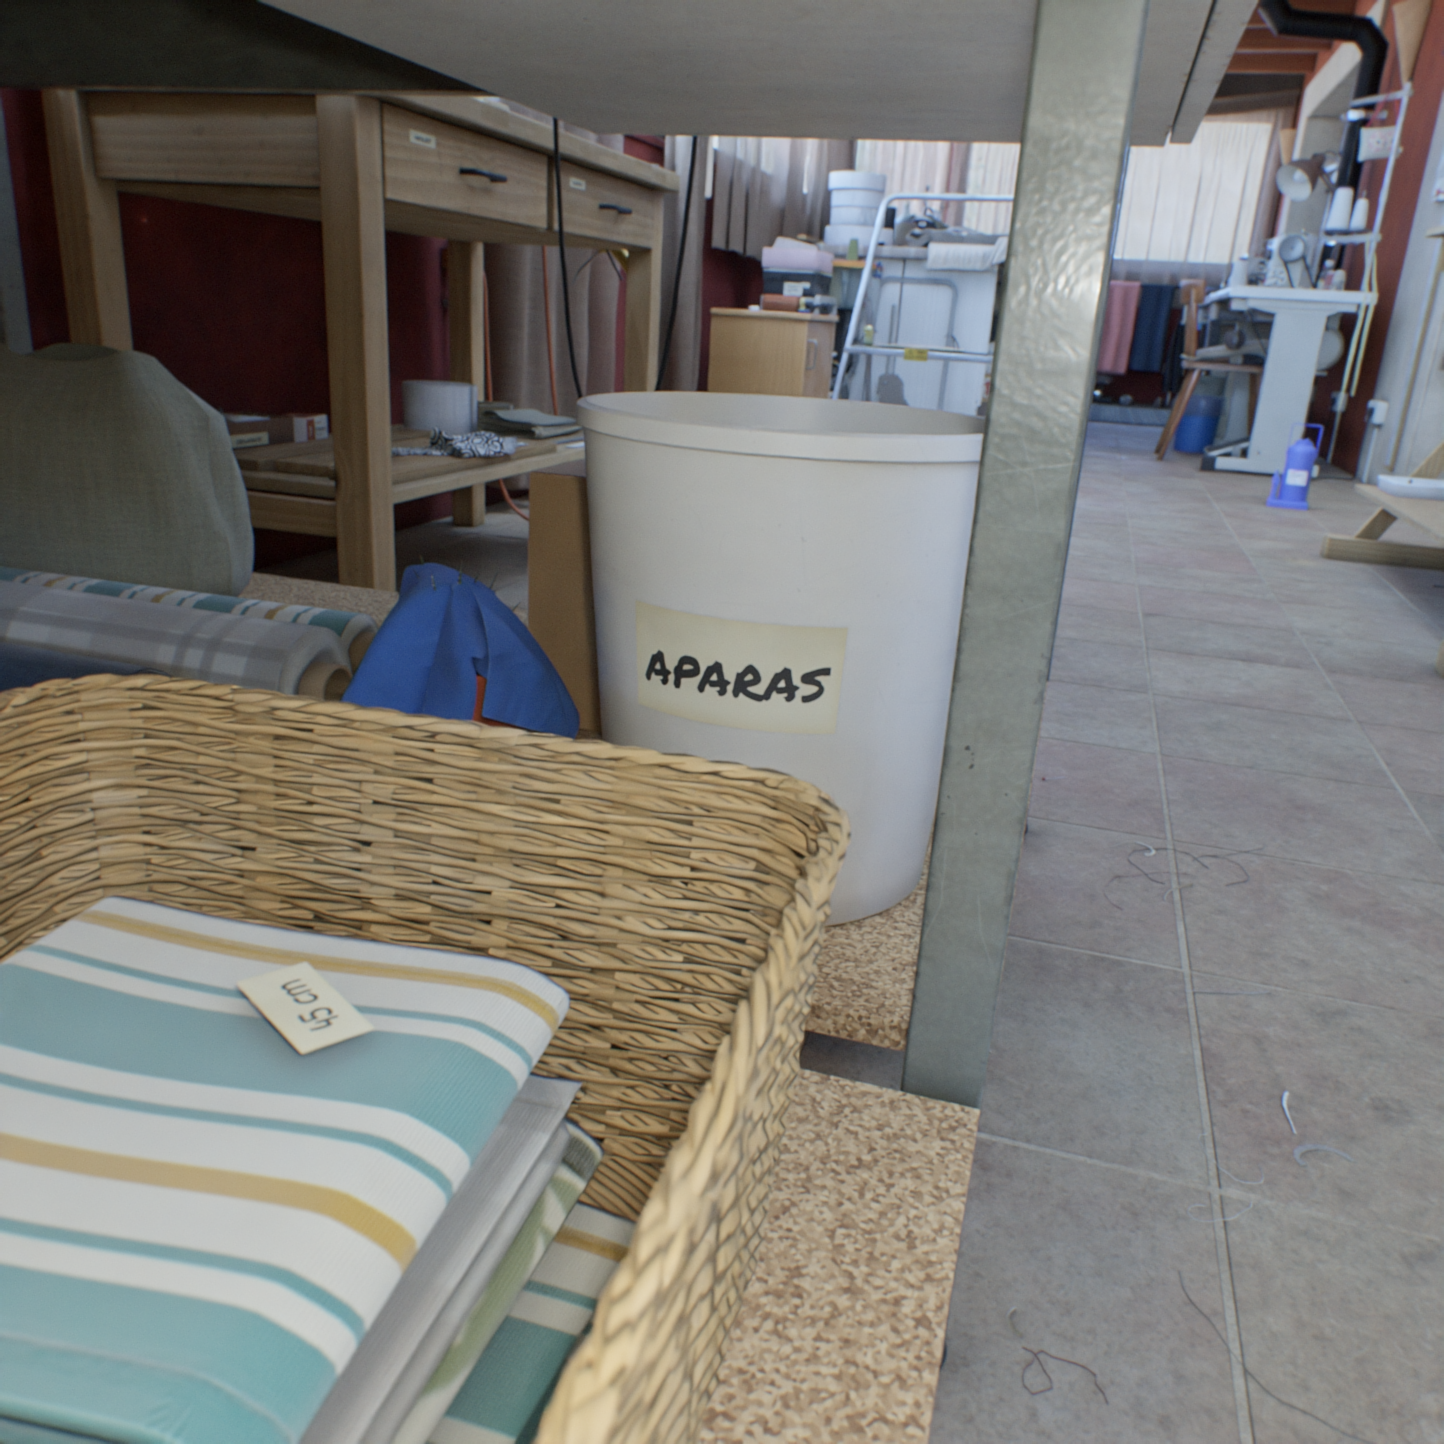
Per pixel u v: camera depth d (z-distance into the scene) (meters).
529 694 0.875
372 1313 0.289
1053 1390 0.645
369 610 1.388
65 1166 0.317
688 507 0.634
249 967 0.420
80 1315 0.269
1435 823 1.460
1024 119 0.452
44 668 0.860
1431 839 1.415
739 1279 0.428
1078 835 1.360
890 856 0.732
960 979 0.566
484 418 2.556
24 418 1.214
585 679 1.028
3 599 0.982
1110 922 1.163
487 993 0.409
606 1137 0.512
